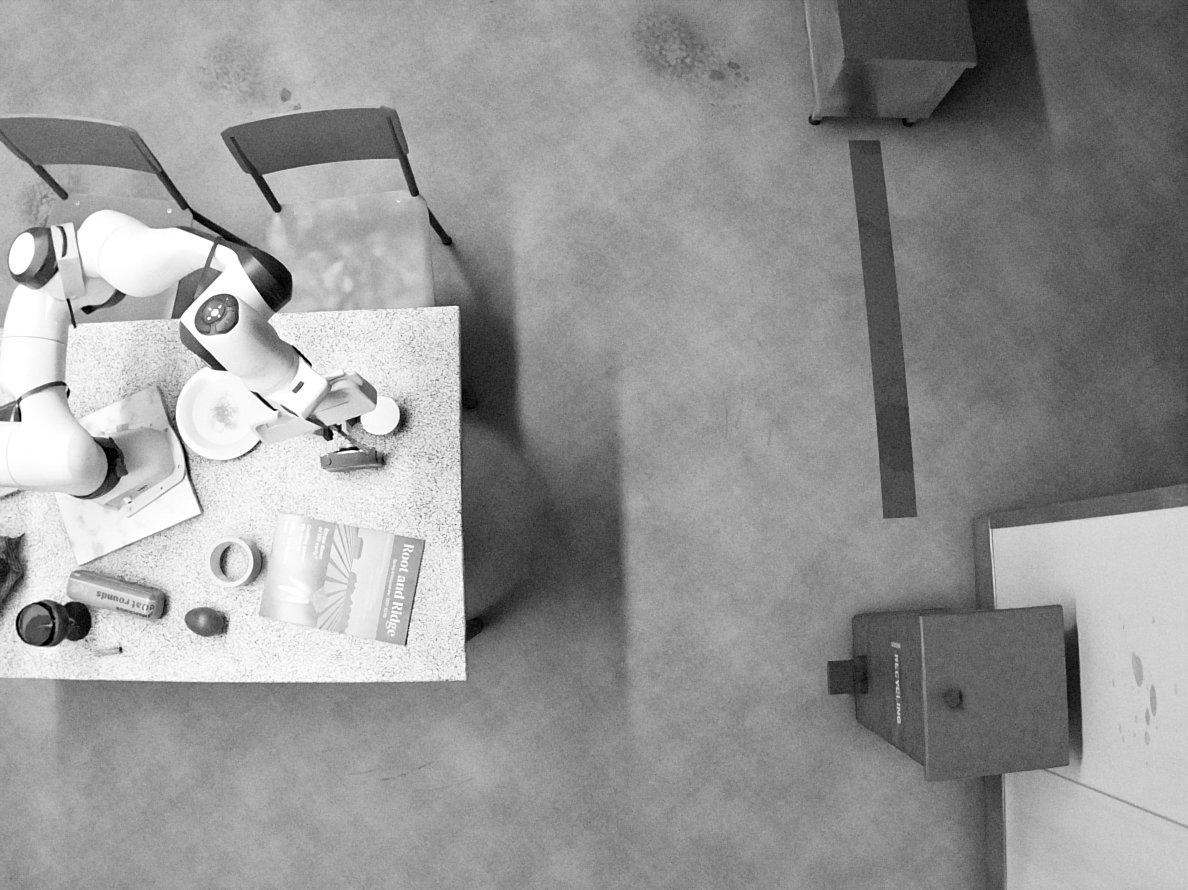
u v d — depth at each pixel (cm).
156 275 135.1
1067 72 280.8
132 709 240.9
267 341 122.2
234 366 121.4
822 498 256.7
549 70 273.7
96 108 267.6
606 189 268.3
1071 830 197.9
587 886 238.4
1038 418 262.5
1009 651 190.5
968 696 188.8
